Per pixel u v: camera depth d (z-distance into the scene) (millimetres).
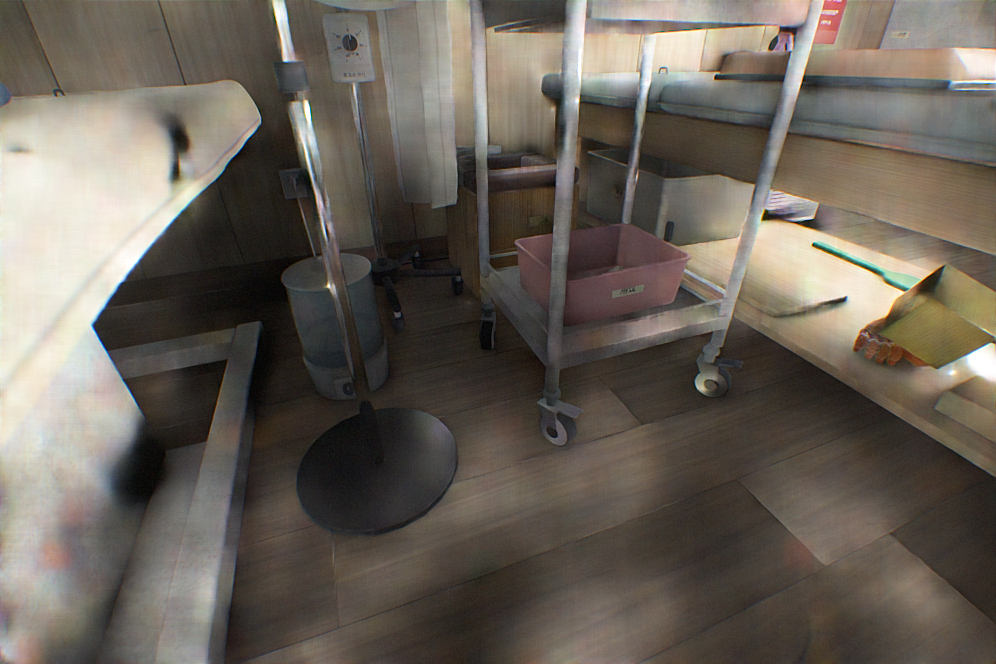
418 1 931
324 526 710
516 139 1596
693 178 1130
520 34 1426
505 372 1072
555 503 753
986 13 1595
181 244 1384
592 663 548
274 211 1434
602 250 1070
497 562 665
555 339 747
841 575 633
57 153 304
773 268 1081
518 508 746
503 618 596
